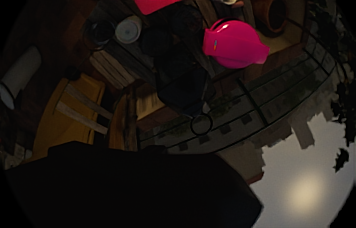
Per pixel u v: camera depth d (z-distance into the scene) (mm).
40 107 837
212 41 307
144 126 1176
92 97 926
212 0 237
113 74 649
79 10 384
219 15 295
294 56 733
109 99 1396
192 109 270
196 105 264
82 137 667
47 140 364
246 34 259
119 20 238
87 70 918
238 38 274
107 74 631
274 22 599
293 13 406
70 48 616
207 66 499
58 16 272
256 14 671
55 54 539
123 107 1147
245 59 331
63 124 553
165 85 286
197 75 256
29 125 848
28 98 537
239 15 292
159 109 1015
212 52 342
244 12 279
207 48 335
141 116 1118
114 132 1059
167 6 246
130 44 323
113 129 1089
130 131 981
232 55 330
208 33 290
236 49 307
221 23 291
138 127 1163
